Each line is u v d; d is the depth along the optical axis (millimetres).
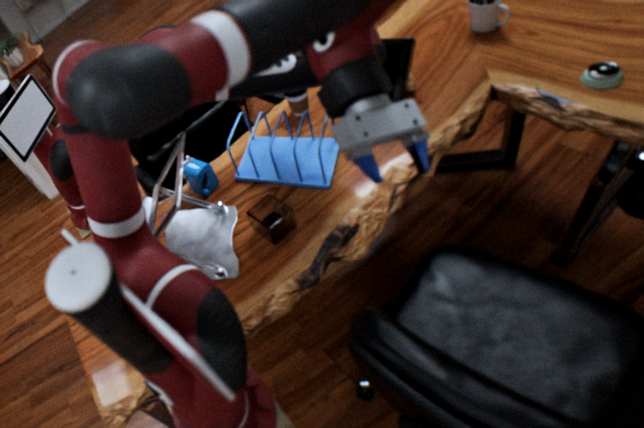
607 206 810
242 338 474
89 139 547
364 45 460
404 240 1221
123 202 577
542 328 568
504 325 625
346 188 821
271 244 847
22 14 6285
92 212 605
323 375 1108
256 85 705
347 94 466
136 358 420
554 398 490
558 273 826
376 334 505
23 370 1862
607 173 630
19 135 1054
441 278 772
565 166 969
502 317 637
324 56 491
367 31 458
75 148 562
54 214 2673
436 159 755
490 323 647
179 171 784
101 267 362
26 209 2939
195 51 343
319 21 352
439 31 926
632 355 463
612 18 601
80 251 393
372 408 958
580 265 794
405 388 436
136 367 447
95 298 346
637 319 485
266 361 1250
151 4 4493
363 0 357
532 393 517
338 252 746
